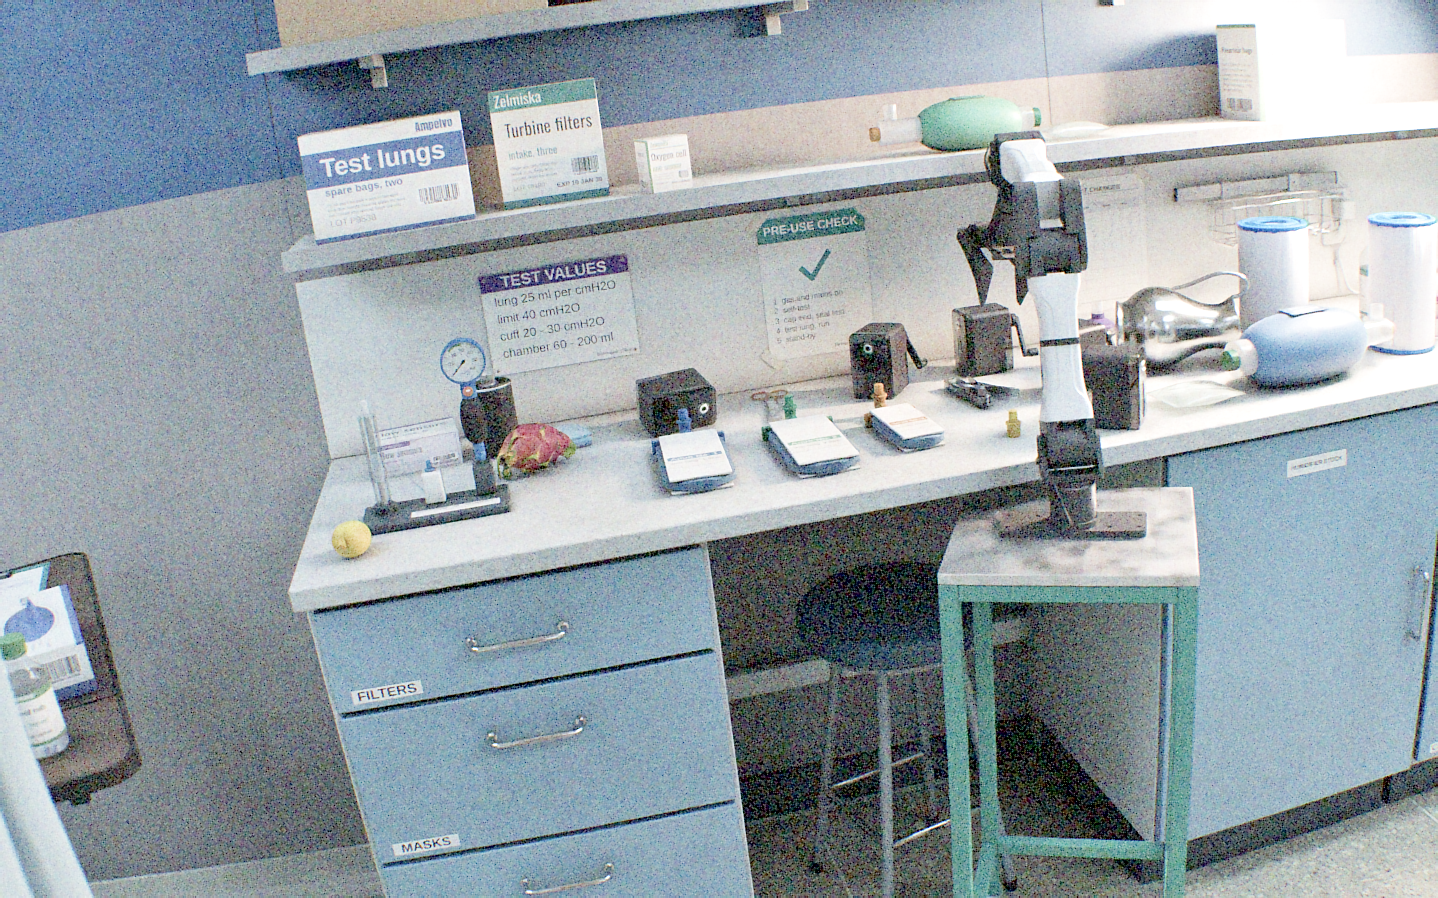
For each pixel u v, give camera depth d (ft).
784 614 8.132
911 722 8.543
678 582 5.830
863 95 7.296
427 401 7.308
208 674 7.534
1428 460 6.474
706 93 7.130
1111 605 7.048
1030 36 7.373
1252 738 6.754
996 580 5.283
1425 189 8.155
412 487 6.613
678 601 5.856
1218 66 7.439
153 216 6.738
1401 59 7.868
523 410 7.429
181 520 7.242
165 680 7.492
